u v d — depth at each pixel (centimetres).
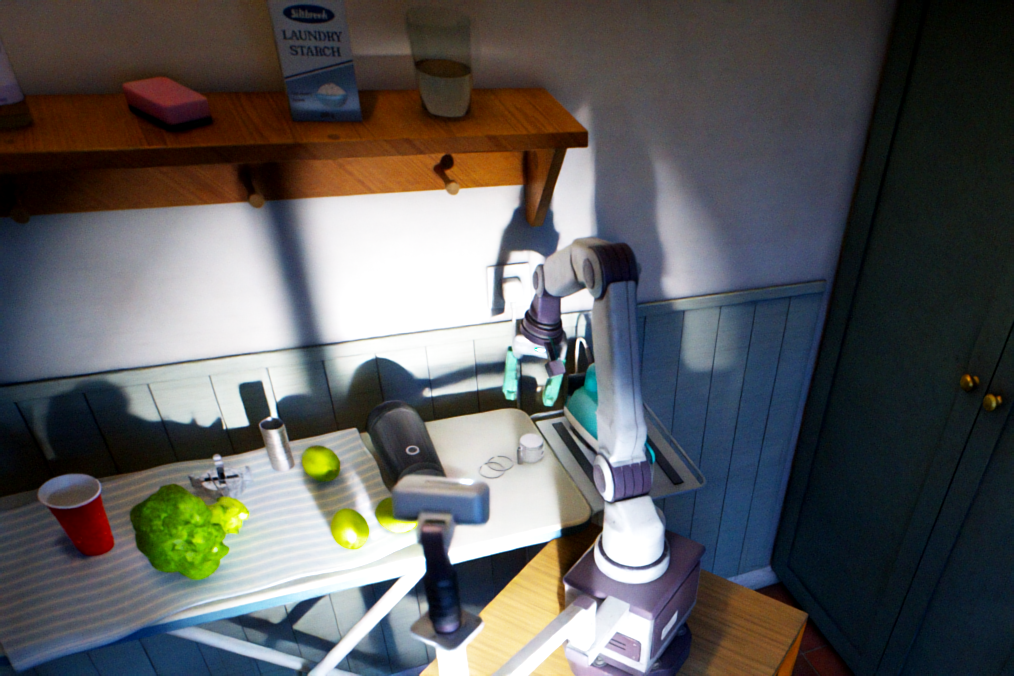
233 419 167.7
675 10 156.4
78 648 130.2
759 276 205.2
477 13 142.2
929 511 210.2
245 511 146.2
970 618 210.1
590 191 171.6
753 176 186.5
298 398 171.0
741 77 170.6
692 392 218.8
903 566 224.9
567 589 146.1
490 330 180.2
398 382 178.8
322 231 153.2
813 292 214.8
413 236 161.2
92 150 115.5
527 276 176.3
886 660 243.5
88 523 136.2
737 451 241.2
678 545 153.2
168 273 146.2
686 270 194.4
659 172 175.8
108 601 135.6
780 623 175.3
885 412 214.6
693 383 217.0
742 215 191.8
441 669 105.7
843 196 201.2
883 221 196.2
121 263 142.0
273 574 144.0
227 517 143.8
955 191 176.6
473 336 179.3
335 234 154.6
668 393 215.3
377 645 225.8
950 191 177.7
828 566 256.1
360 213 154.2
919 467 209.9
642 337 200.2
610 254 120.4
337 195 148.7
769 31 167.1
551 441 180.8
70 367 148.7
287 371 166.4
